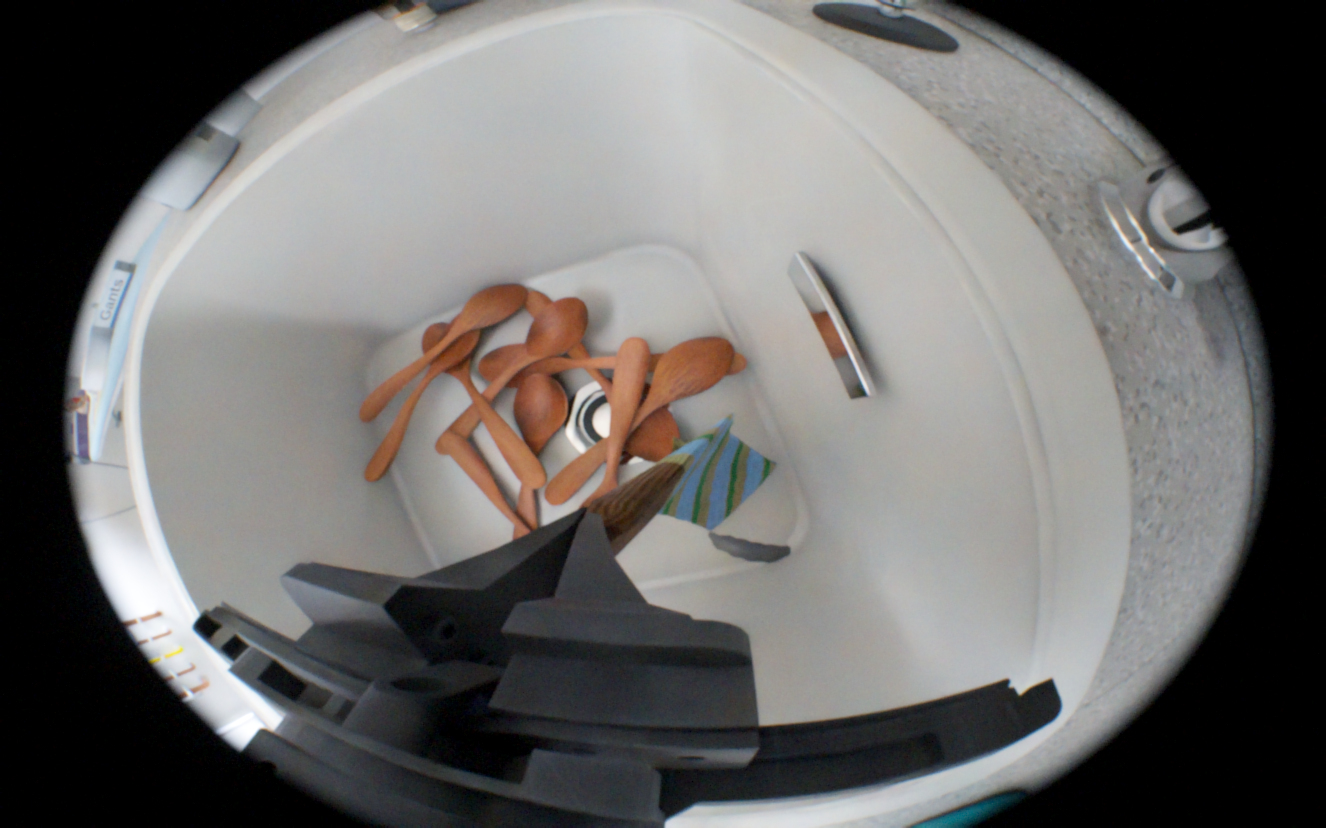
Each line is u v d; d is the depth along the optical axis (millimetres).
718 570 294
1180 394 50
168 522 105
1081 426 50
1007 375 56
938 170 53
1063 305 51
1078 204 54
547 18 67
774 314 177
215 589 117
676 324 300
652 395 277
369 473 281
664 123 143
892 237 69
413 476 327
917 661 109
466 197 183
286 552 187
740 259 185
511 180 181
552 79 108
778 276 148
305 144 86
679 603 258
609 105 134
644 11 64
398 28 94
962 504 83
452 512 322
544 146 159
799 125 69
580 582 70
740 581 270
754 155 102
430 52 72
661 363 274
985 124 57
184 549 109
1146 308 52
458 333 294
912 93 59
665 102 125
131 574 308
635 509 113
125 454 436
